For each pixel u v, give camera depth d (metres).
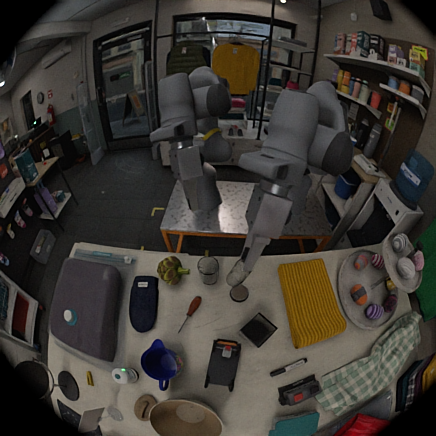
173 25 1.428
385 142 0.953
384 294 0.475
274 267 0.632
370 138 1.029
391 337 0.319
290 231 0.938
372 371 0.245
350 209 1.052
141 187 2.056
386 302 0.418
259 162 0.243
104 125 2.378
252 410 0.253
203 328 0.462
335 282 0.578
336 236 1.275
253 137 2.128
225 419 0.225
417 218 0.638
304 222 0.989
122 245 1.455
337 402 0.197
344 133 0.287
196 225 0.933
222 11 1.272
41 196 1.054
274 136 0.275
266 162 0.239
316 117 0.253
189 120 0.370
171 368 0.347
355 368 0.292
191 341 0.426
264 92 1.657
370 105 0.943
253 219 0.309
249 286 0.576
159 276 0.523
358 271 0.570
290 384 0.312
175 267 0.525
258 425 0.202
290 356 0.392
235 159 2.269
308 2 0.921
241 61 1.546
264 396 0.292
